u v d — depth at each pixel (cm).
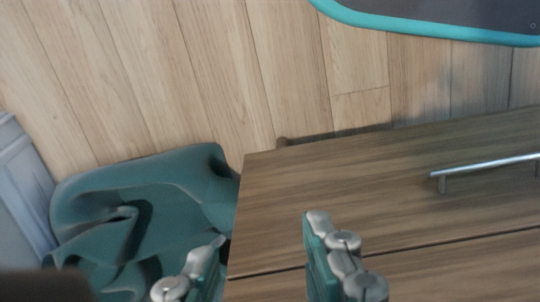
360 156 57.1
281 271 40.6
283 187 53.1
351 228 44.0
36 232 71.7
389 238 41.8
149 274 85.5
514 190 45.6
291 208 48.8
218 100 73.3
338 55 71.2
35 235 71.5
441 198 46.3
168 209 82.9
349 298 11.4
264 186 54.0
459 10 42.4
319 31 69.1
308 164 57.3
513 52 73.7
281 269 40.5
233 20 67.0
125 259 76.1
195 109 73.7
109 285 77.4
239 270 40.9
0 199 66.1
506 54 73.8
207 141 76.9
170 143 76.5
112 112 72.6
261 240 44.5
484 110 78.8
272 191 52.6
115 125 73.8
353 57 71.6
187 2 65.1
